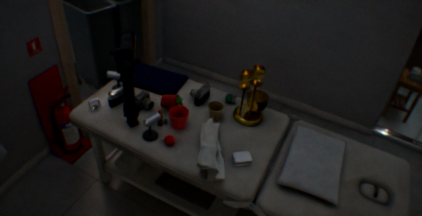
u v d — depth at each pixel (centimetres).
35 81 187.2
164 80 196.5
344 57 242.0
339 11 223.4
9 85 172.1
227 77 308.0
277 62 273.7
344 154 161.5
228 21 272.6
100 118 167.9
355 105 260.9
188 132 165.1
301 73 268.7
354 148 165.9
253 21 261.7
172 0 286.1
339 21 227.7
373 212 133.8
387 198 141.6
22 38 169.4
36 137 207.0
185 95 189.4
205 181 143.5
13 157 192.2
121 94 174.7
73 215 187.9
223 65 302.6
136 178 190.1
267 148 161.5
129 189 208.1
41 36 182.1
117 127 163.8
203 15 280.6
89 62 252.9
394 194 142.5
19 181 201.9
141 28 288.3
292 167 142.5
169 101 170.6
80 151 227.2
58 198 196.0
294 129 175.0
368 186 146.4
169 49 322.3
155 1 282.1
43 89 195.8
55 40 193.9
